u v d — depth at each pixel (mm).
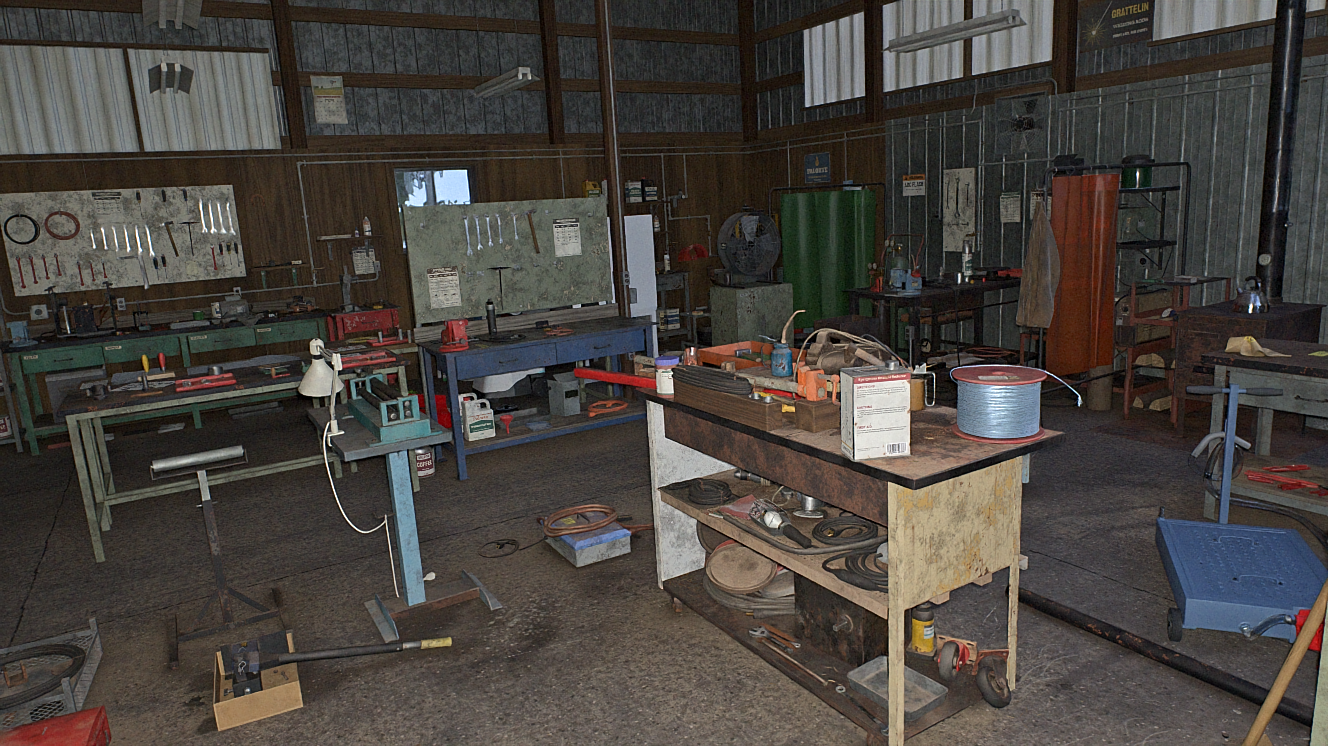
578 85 9579
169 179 7476
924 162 8391
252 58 7849
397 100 8612
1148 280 5686
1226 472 3597
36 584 4151
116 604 3876
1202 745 2488
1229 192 6045
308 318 7577
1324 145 5504
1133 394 5944
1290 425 5540
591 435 6320
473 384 7753
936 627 3262
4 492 5721
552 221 6141
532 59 9288
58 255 7105
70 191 7086
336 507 5043
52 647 3226
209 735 2826
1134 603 3350
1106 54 6845
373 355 5070
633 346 5976
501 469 5608
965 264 7119
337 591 3889
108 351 6847
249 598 3613
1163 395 5977
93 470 4784
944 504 2318
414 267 5659
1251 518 4099
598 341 5820
